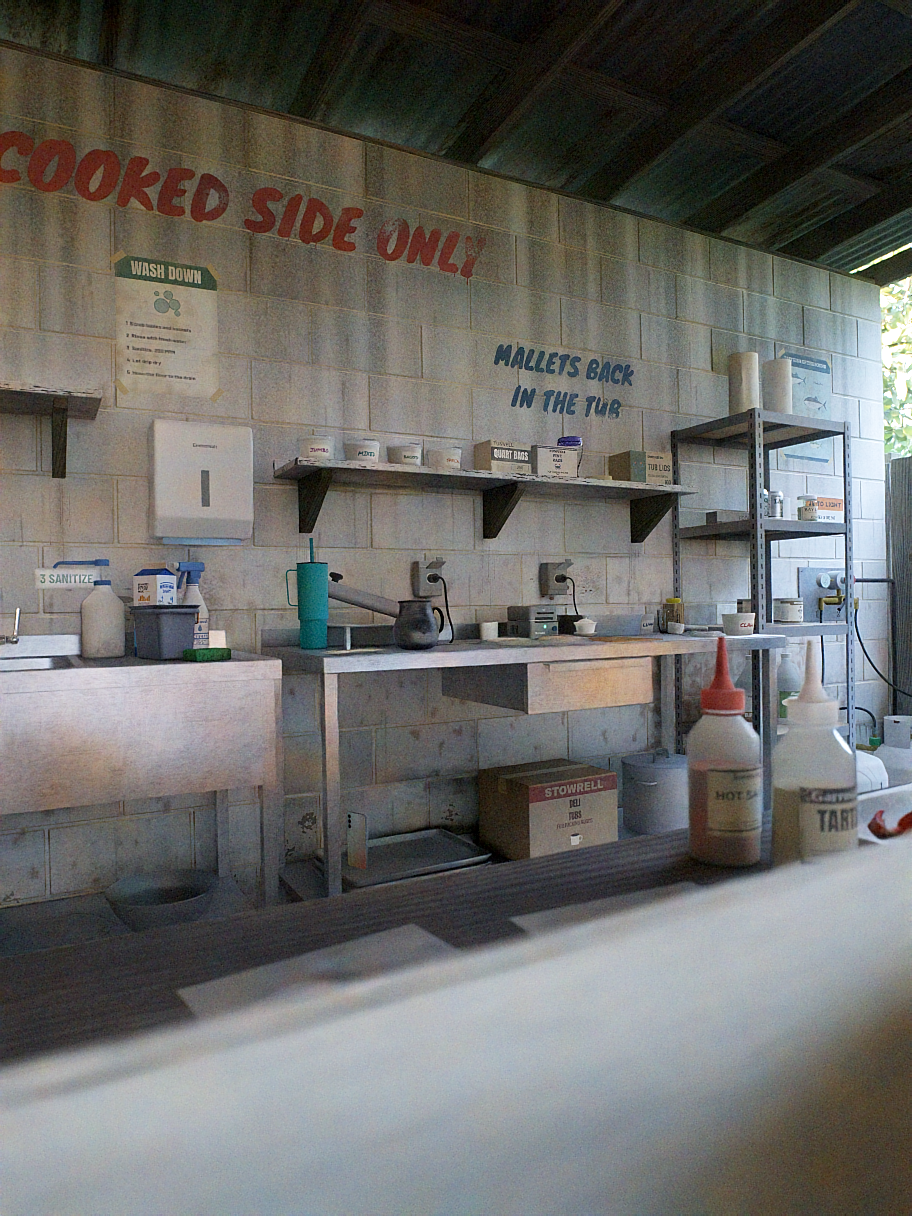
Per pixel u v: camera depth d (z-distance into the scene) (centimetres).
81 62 234.5
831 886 20.2
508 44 259.4
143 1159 11.9
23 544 225.2
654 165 304.2
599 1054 16.4
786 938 19.3
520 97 265.1
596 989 16.3
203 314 248.2
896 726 365.8
